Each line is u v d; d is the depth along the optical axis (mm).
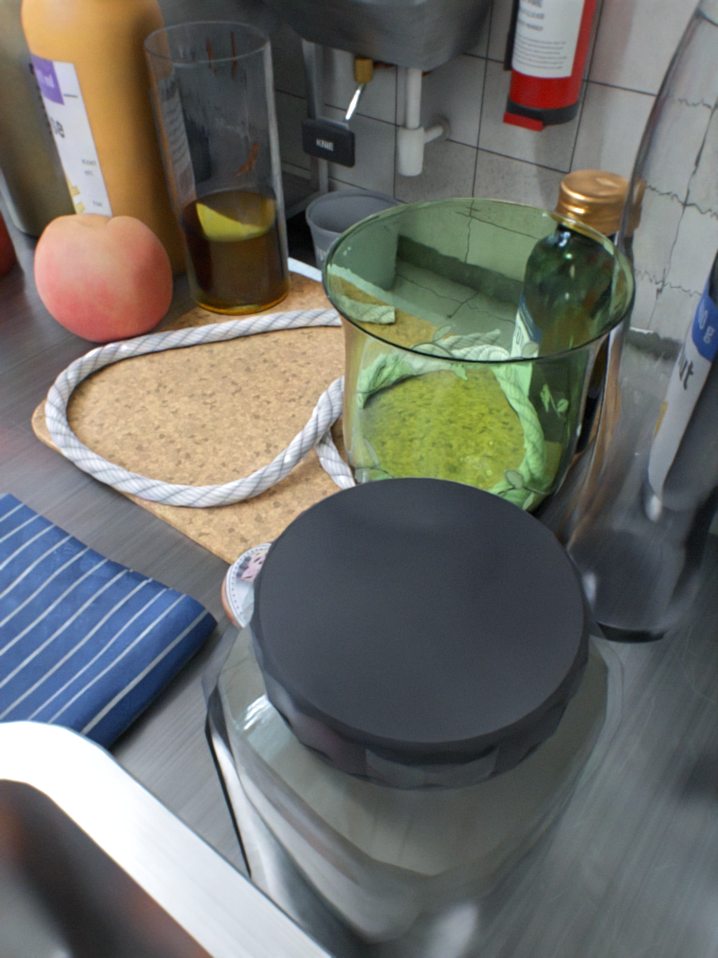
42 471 428
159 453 431
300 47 2095
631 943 266
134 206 521
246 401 462
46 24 449
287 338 507
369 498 173
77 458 415
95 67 461
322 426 416
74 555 369
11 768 207
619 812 296
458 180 2025
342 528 167
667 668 339
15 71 526
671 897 276
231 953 176
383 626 149
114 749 315
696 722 321
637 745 315
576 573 159
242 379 477
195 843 193
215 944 177
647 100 1637
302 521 169
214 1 1722
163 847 192
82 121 482
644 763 309
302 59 2113
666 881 279
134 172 506
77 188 521
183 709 327
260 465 423
